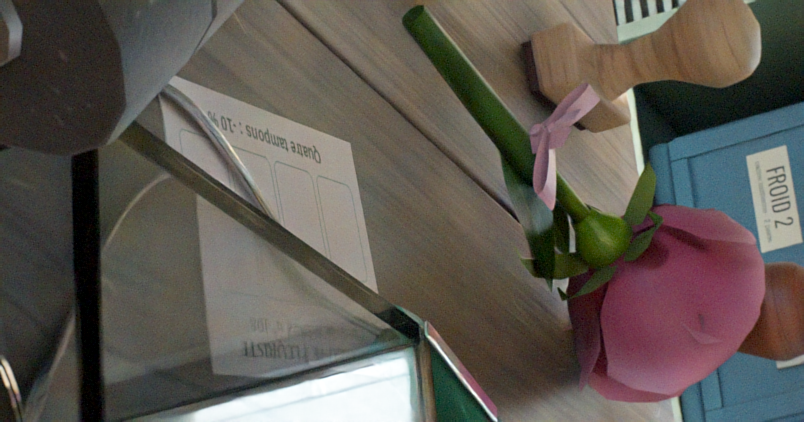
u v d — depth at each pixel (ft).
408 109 1.636
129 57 0.251
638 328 1.725
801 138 7.895
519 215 1.722
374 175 1.533
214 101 1.313
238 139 1.331
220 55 1.343
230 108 1.332
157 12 0.253
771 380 7.530
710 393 7.605
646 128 8.299
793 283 1.856
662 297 1.721
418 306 1.545
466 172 1.734
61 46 0.255
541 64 1.942
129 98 0.257
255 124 1.361
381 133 1.569
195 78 1.300
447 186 1.671
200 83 1.304
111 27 0.247
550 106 1.989
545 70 1.939
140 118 1.218
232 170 1.311
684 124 8.694
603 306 1.736
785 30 8.044
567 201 1.737
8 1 0.254
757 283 1.746
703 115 8.635
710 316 1.725
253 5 1.412
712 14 1.914
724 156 8.016
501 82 1.875
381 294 1.485
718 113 8.630
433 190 1.639
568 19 2.140
